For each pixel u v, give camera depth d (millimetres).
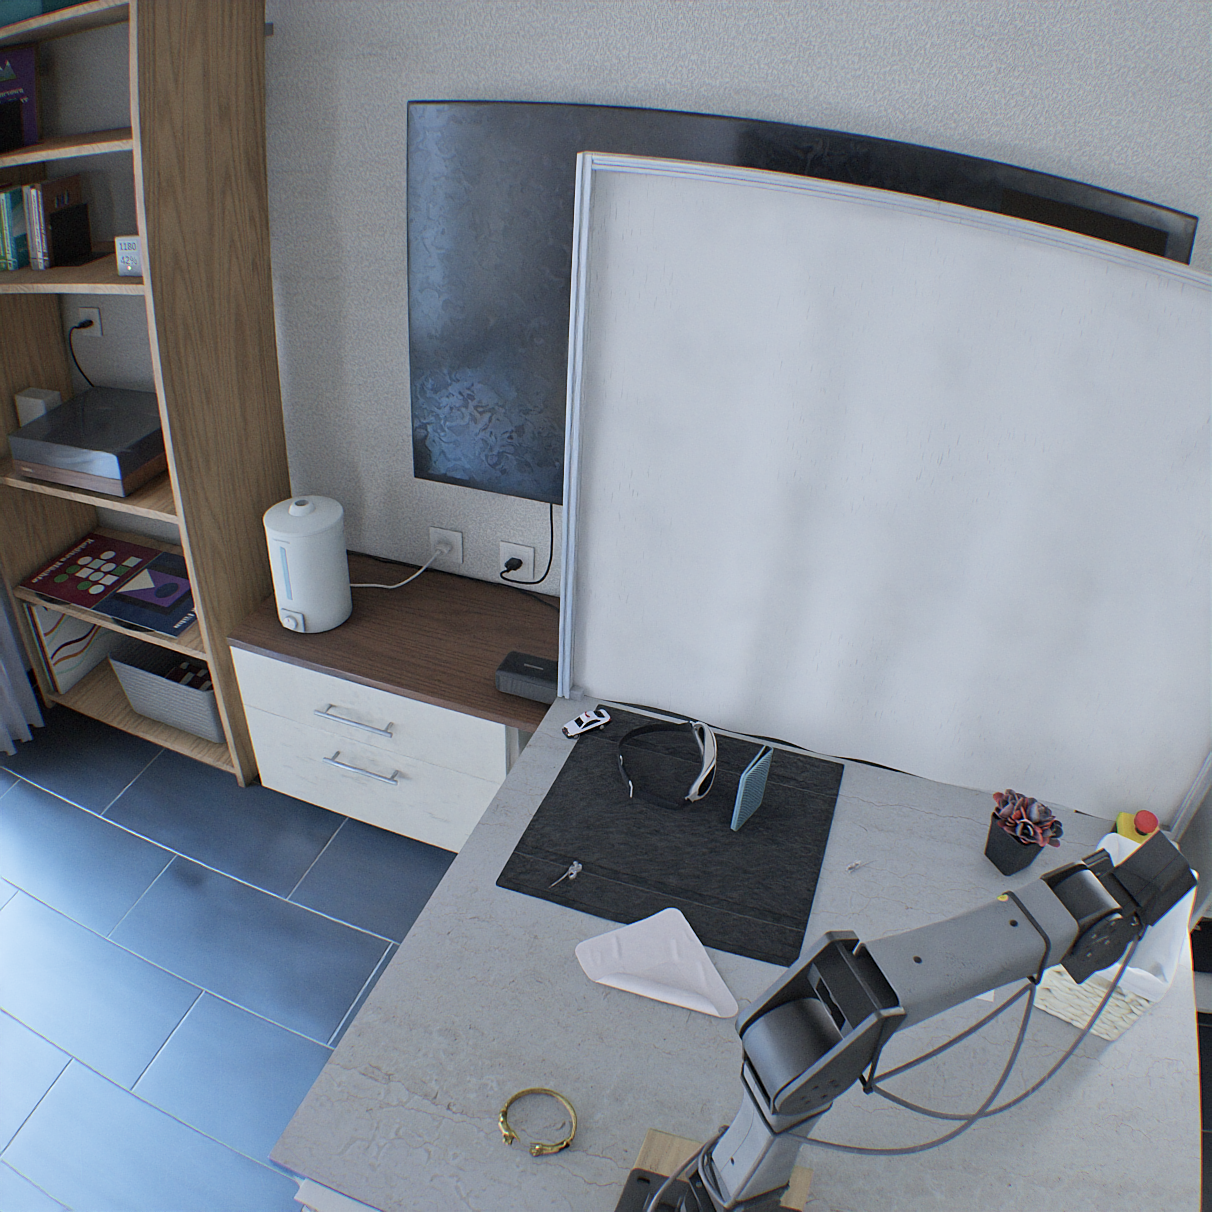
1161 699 1233
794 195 1058
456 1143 922
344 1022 1809
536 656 1924
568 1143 923
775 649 1421
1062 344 1038
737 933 1186
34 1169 1388
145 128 1430
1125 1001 987
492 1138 931
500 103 1557
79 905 1965
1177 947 985
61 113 1895
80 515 2502
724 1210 723
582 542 1428
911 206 997
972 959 608
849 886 1262
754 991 1115
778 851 1309
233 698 2222
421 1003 1076
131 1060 1651
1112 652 1236
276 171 1839
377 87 1671
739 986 1121
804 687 1443
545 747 1474
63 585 2310
